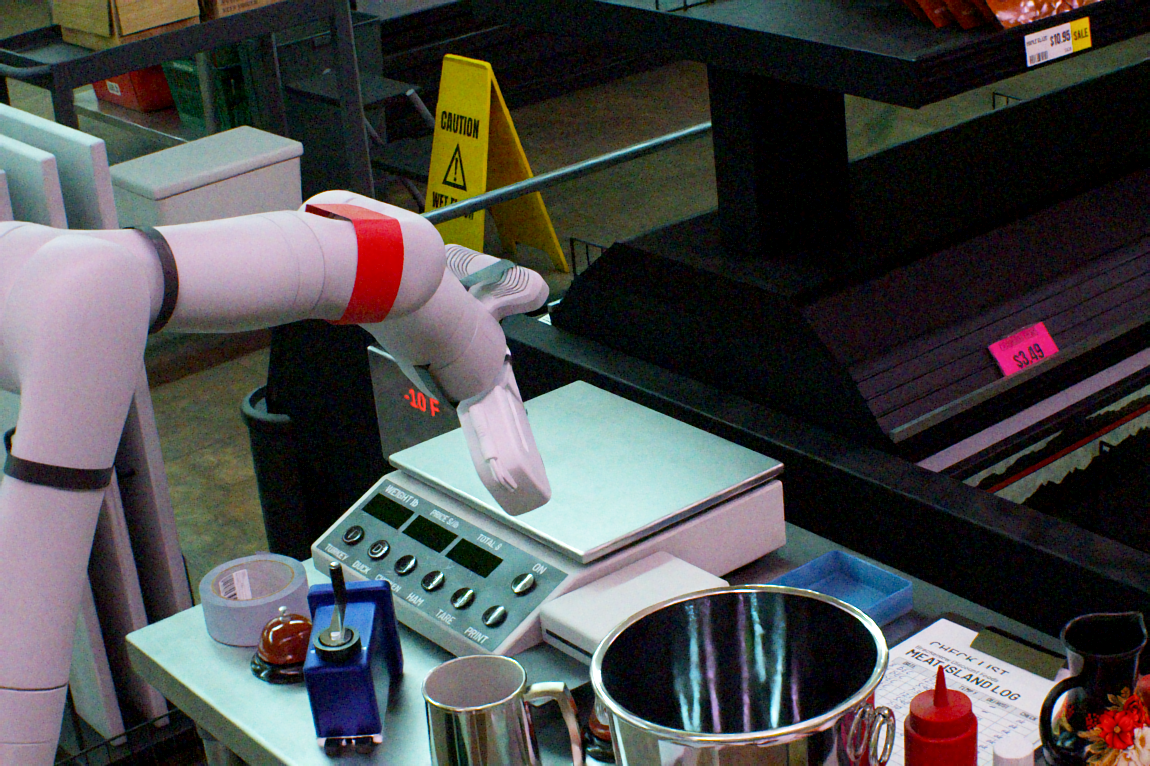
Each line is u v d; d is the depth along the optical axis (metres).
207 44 4.809
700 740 1.372
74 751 3.379
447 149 5.344
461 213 3.185
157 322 1.187
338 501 3.172
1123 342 2.422
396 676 1.952
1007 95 3.826
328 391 3.078
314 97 5.485
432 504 2.096
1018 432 2.289
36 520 1.054
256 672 1.973
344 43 5.042
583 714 1.862
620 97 7.005
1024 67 2.072
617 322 2.535
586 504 2.017
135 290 1.073
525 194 3.257
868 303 2.295
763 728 1.589
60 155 3.181
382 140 6.024
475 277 1.473
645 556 1.973
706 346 2.409
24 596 1.057
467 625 1.939
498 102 5.230
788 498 2.277
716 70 2.335
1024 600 2.024
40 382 1.038
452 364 1.453
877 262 2.336
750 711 1.586
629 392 2.455
